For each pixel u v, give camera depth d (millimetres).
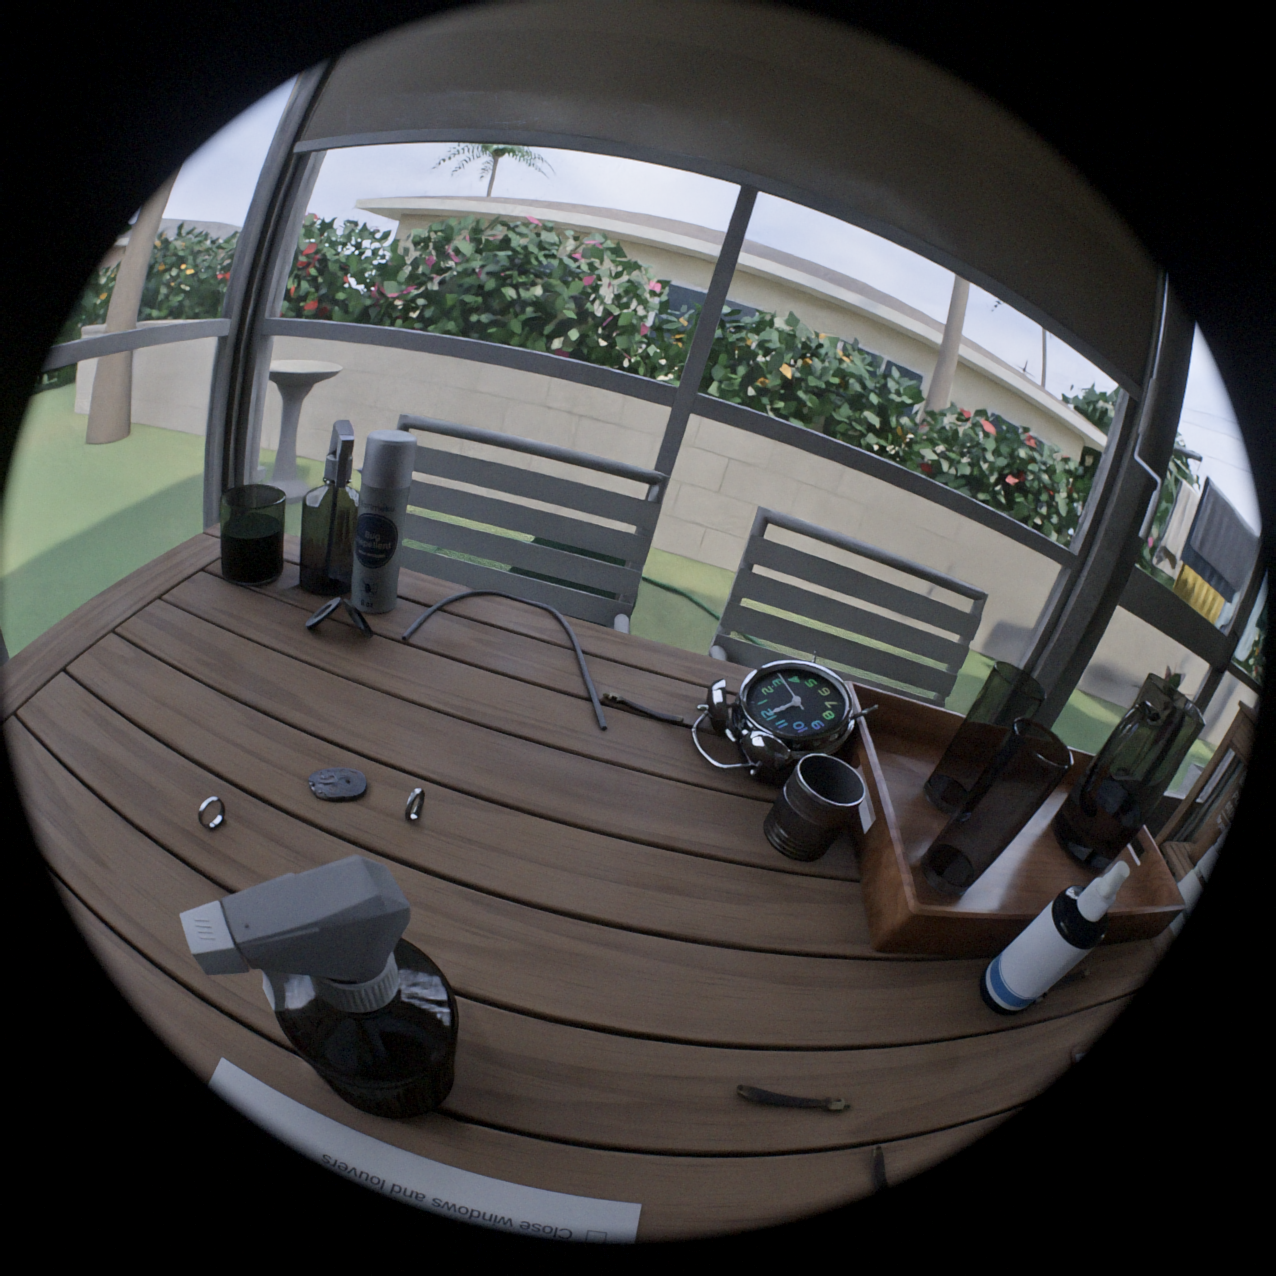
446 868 327
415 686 479
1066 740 1262
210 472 1078
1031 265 728
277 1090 152
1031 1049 238
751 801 464
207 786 303
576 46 634
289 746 368
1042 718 1224
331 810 334
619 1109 207
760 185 747
